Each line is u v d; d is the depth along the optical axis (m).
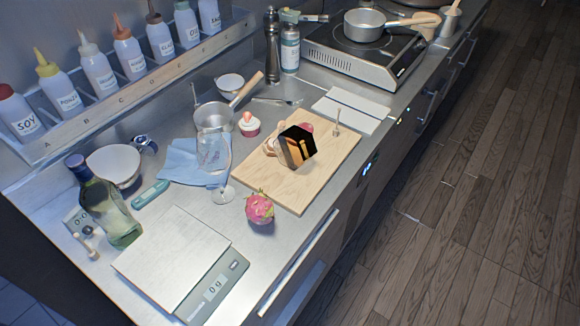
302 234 0.865
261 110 1.187
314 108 1.179
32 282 1.025
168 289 0.727
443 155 2.270
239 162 1.027
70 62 0.829
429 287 1.684
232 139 1.092
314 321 1.578
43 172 0.878
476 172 2.173
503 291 1.671
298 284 1.139
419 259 1.783
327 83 1.291
